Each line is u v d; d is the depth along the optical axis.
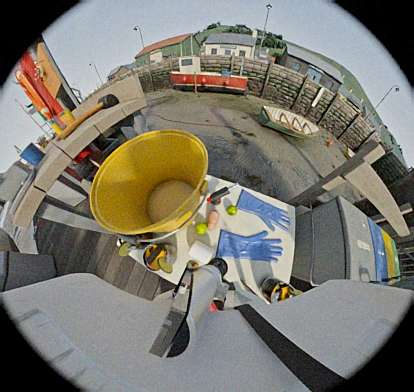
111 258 0.636
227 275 0.274
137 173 0.274
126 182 0.241
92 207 0.115
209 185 0.437
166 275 0.264
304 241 0.346
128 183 0.249
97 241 0.684
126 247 0.206
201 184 0.147
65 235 0.612
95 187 0.142
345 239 0.156
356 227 0.158
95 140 1.256
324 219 0.274
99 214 0.120
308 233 0.340
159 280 0.616
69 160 0.128
